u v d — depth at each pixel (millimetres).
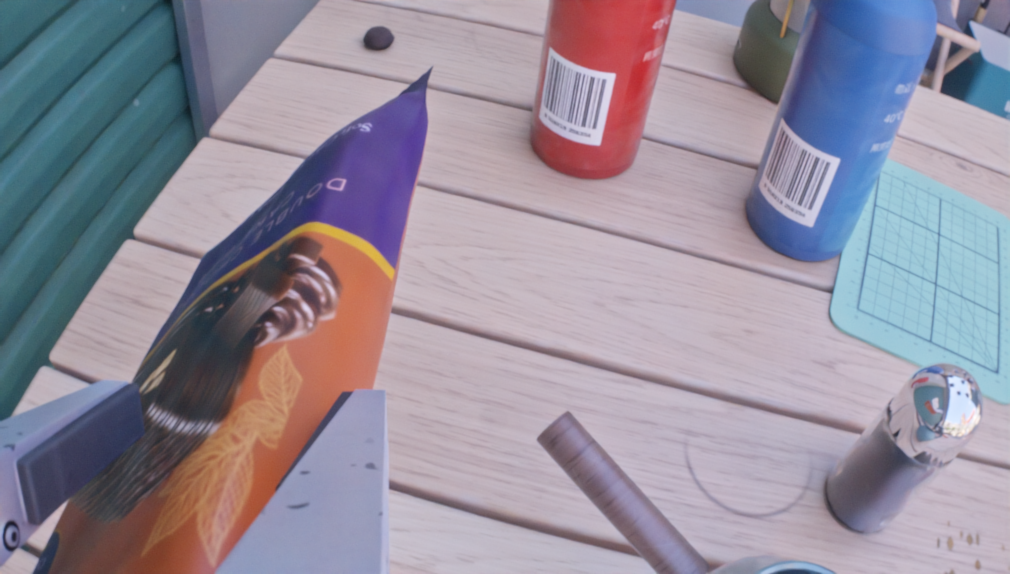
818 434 383
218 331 133
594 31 406
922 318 438
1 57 533
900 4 334
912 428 293
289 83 522
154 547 84
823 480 367
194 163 465
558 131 464
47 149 633
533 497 350
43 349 700
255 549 59
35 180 626
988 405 404
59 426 89
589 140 460
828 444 380
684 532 345
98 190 733
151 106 788
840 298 441
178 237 426
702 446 374
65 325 733
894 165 530
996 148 573
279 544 61
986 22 1835
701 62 586
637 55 417
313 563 58
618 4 391
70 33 613
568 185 481
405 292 417
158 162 838
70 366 367
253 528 63
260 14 778
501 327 409
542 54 450
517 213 461
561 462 300
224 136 486
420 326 404
